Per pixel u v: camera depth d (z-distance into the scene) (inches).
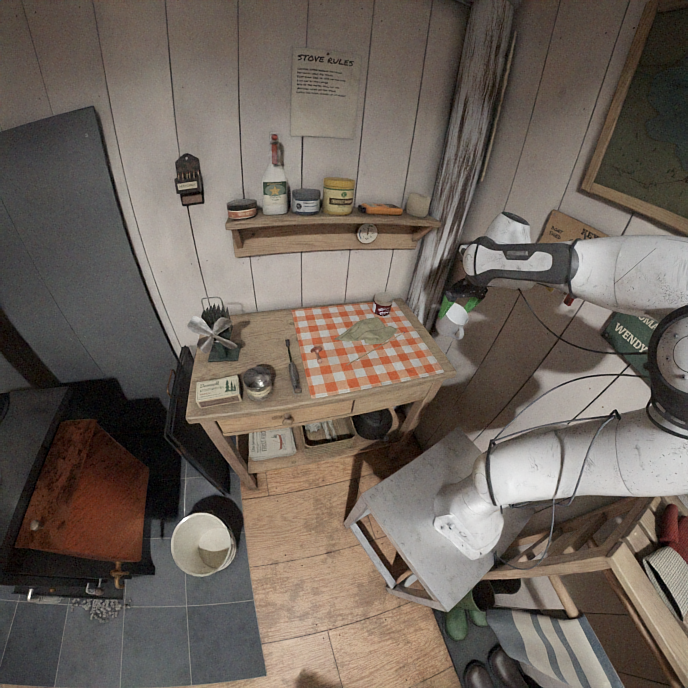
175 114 18.52
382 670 21.41
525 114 18.60
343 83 20.65
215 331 26.22
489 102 20.33
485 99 20.19
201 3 12.11
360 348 33.36
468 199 28.71
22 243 18.60
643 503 10.21
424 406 36.91
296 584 31.41
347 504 43.08
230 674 19.34
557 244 11.11
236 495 42.07
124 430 46.44
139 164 20.40
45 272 21.96
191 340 38.02
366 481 46.83
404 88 22.07
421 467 26.80
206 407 24.70
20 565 10.03
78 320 27.85
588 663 6.91
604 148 12.49
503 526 20.93
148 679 16.28
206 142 21.52
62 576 13.35
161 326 34.65
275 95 20.22
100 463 19.94
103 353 32.78
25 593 15.64
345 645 24.34
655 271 6.55
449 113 24.76
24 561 10.51
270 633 24.90
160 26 12.37
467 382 37.01
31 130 12.71
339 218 26.78
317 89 20.62
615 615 11.24
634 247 7.52
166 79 15.87
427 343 35.08
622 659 9.12
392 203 32.17
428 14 16.19
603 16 8.15
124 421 44.49
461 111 22.25
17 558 10.06
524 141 20.07
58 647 15.22
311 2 14.25
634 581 6.53
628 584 6.55
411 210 29.97
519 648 12.03
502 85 18.94
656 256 6.48
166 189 23.29
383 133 25.54
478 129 22.63
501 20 14.10
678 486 4.88
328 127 23.77
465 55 18.27
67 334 28.40
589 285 10.05
